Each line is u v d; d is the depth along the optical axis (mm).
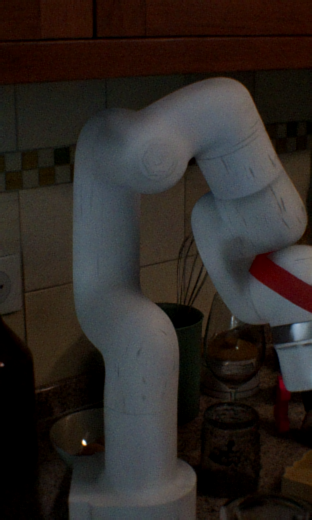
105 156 868
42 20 792
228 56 949
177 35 897
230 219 917
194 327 1235
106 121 896
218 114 853
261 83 1441
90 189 964
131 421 912
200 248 959
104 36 840
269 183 893
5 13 767
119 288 971
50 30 800
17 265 1204
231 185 891
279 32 990
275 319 963
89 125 930
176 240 1394
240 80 1409
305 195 1571
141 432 914
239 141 868
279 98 1476
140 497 929
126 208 984
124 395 905
